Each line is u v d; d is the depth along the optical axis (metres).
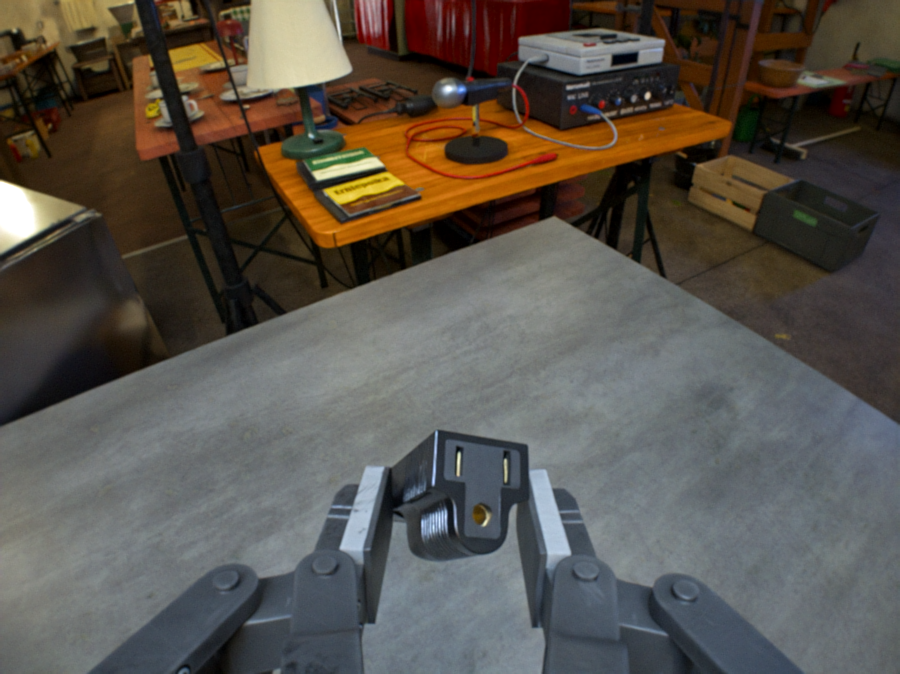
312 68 0.855
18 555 0.408
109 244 0.978
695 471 0.456
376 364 0.594
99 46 5.477
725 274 1.949
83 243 0.927
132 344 1.092
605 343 0.603
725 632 0.079
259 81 0.866
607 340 0.607
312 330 0.650
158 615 0.081
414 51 5.621
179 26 3.518
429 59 5.568
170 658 0.073
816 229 1.918
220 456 0.498
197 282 2.098
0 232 0.906
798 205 1.950
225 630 0.082
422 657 0.347
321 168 0.885
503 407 0.533
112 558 0.410
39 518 0.440
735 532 0.405
